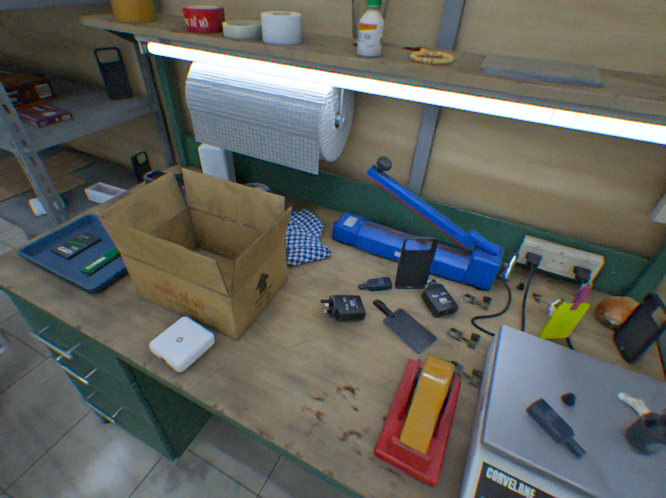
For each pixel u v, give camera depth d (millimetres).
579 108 609
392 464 617
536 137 875
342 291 941
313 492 1327
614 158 828
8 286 918
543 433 578
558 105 620
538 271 1018
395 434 643
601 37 729
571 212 932
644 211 858
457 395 705
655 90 596
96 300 891
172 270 755
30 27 1498
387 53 763
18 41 1584
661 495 517
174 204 927
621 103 567
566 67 671
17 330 1838
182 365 733
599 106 582
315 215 1164
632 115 583
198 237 1026
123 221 809
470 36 826
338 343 815
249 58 841
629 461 550
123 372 903
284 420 677
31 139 1058
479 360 793
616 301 869
